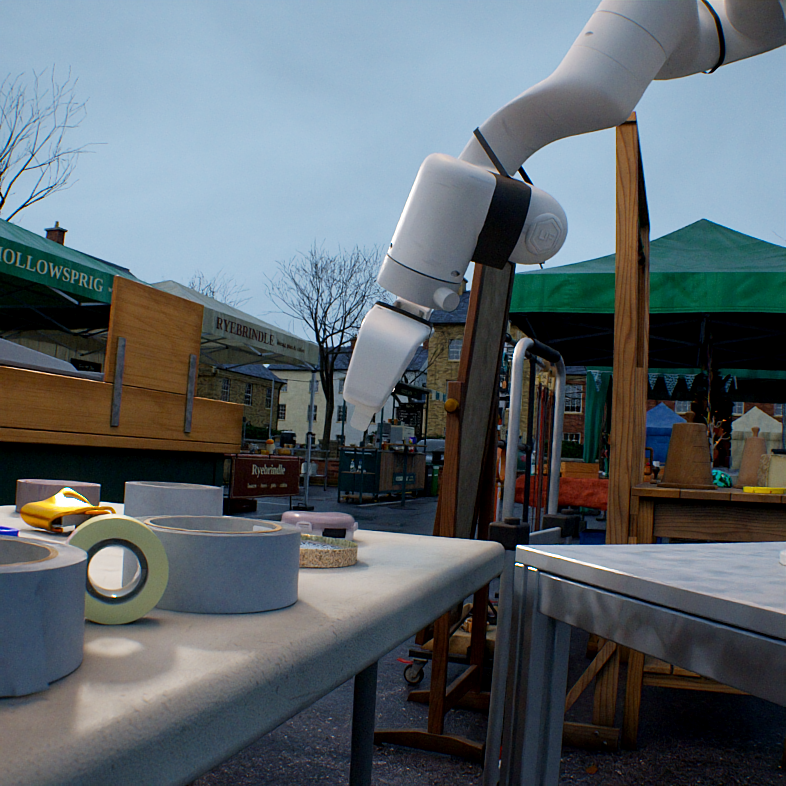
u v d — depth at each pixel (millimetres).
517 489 5479
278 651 348
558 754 636
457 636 2641
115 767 226
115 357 1546
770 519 2004
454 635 2647
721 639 429
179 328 1751
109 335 1536
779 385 10665
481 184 643
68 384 1421
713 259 5836
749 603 410
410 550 756
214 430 1901
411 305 750
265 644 353
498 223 661
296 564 456
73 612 280
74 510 667
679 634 465
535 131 744
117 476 1611
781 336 7429
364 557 684
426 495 15700
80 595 288
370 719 790
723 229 6266
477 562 739
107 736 229
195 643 344
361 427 729
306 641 375
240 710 303
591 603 560
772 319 7202
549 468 3814
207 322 8037
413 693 2465
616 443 2152
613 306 5294
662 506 2114
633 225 2188
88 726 228
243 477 8994
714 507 2062
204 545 410
